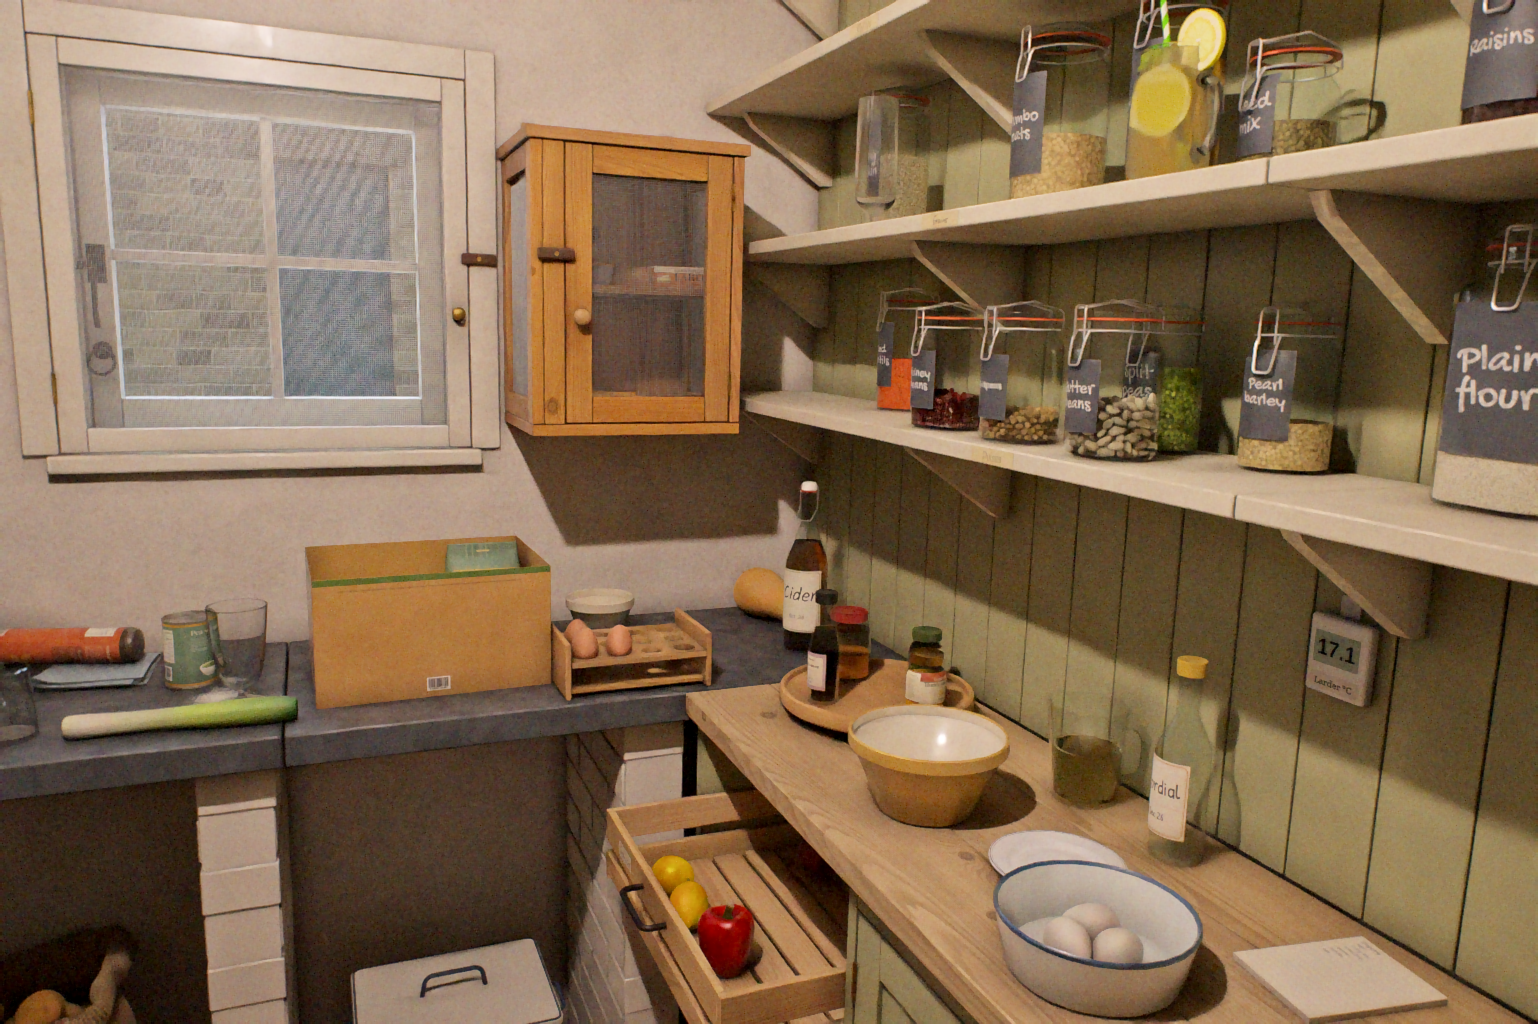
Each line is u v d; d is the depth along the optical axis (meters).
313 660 1.688
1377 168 0.807
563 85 2.033
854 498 2.162
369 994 1.944
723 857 1.810
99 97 1.846
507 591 1.755
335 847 2.104
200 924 2.032
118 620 1.897
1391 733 1.092
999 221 1.256
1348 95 1.107
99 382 1.913
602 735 1.948
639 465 2.211
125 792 1.946
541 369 1.815
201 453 1.887
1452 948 1.041
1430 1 1.023
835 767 1.496
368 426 1.994
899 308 1.768
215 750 1.524
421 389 2.122
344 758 1.593
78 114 1.837
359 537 2.027
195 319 1.865
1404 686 1.076
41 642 1.775
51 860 1.918
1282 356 1.073
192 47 1.789
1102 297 1.463
